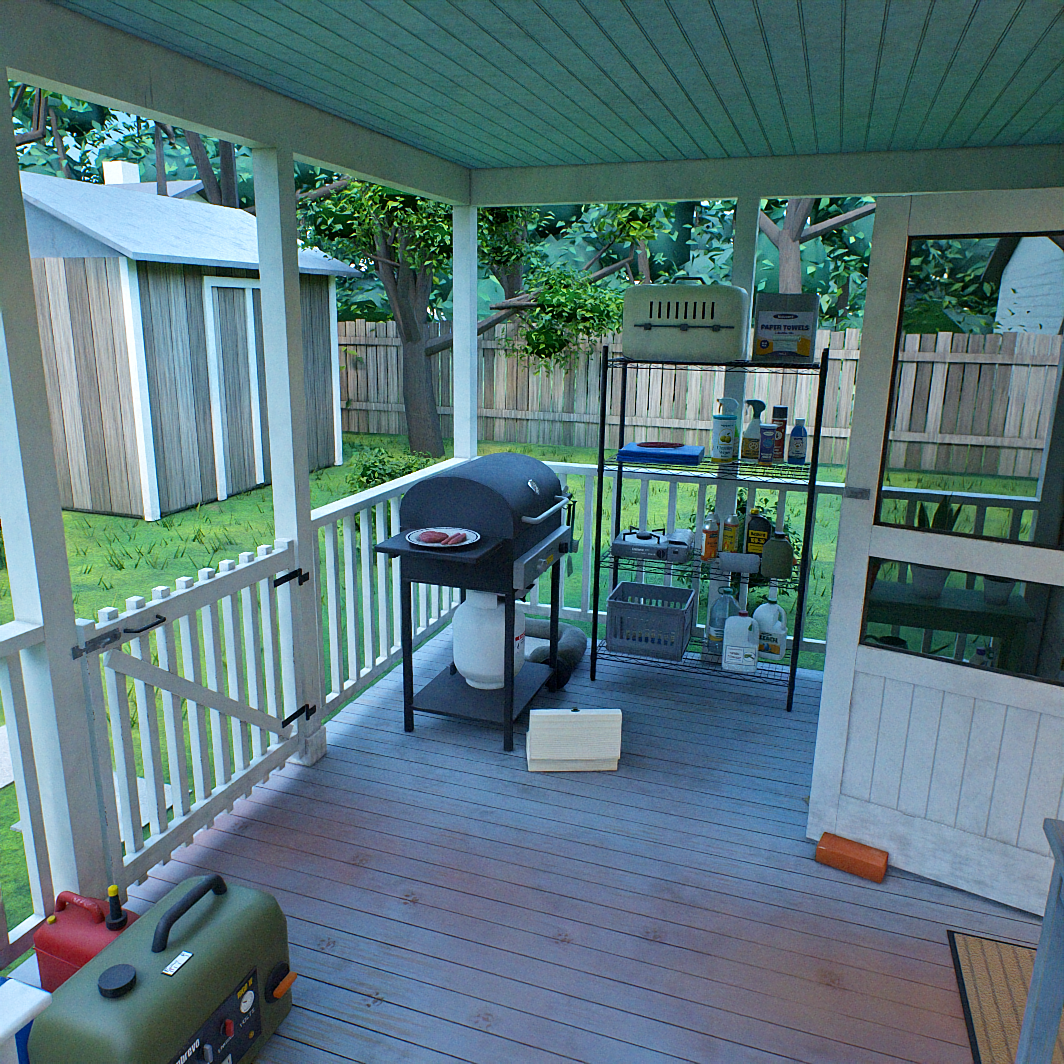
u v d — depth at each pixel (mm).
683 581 5453
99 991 1658
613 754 3126
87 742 2191
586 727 3096
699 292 3454
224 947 1803
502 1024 2054
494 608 3504
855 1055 1983
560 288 9877
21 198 1867
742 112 2825
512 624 3194
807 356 3542
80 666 2145
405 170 3456
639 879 2587
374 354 11240
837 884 2577
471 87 2558
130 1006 1630
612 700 3777
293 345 2857
